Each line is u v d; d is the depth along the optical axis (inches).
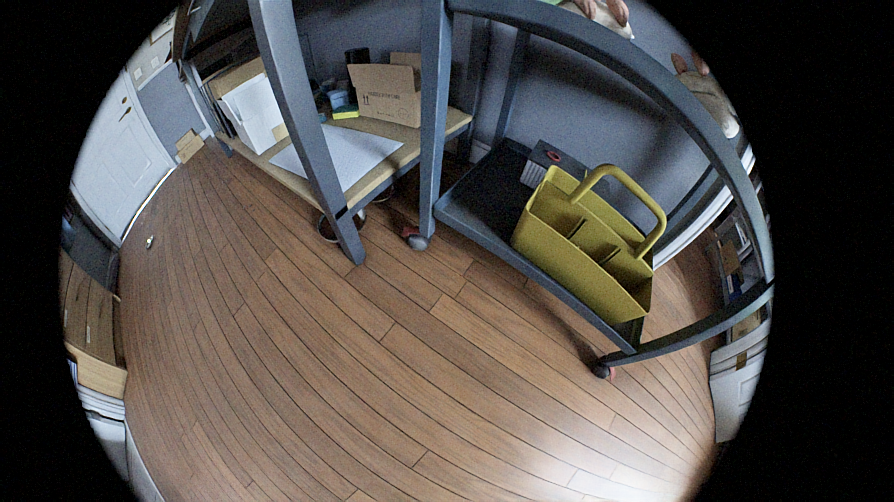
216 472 10.29
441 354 17.74
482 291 20.13
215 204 26.89
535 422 14.73
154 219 28.30
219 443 12.31
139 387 11.79
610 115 11.60
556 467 12.34
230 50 24.84
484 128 23.26
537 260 14.42
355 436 14.64
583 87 11.48
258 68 18.89
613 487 9.11
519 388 16.22
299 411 15.27
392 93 16.58
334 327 18.70
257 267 21.37
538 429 14.40
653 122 8.17
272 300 19.71
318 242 22.59
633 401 13.91
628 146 12.34
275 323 18.69
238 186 28.28
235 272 21.12
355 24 16.75
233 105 16.44
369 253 21.91
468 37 13.81
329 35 19.65
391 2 12.20
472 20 11.62
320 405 15.67
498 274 20.86
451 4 3.91
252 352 17.30
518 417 15.09
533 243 13.52
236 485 10.21
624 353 12.35
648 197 7.42
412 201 24.88
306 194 15.14
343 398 16.05
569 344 17.60
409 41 17.24
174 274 21.09
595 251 13.29
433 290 20.20
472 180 18.83
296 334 18.33
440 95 8.54
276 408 15.17
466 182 18.62
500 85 17.21
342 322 18.91
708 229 29.20
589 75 9.98
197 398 14.15
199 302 19.31
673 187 10.33
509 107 17.10
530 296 19.84
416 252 21.92
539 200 14.29
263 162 17.87
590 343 17.46
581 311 12.93
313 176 11.08
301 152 9.63
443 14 4.53
